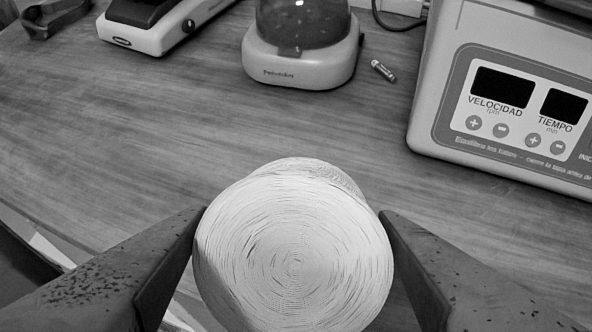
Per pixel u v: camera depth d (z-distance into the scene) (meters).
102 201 0.353
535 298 0.073
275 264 0.119
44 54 0.547
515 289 0.078
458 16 0.257
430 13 0.433
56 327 0.059
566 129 0.273
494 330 0.063
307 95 0.441
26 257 1.059
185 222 0.123
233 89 0.453
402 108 0.423
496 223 0.321
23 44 0.582
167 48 0.493
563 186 0.307
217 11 0.553
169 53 0.513
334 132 0.401
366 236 0.116
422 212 0.333
